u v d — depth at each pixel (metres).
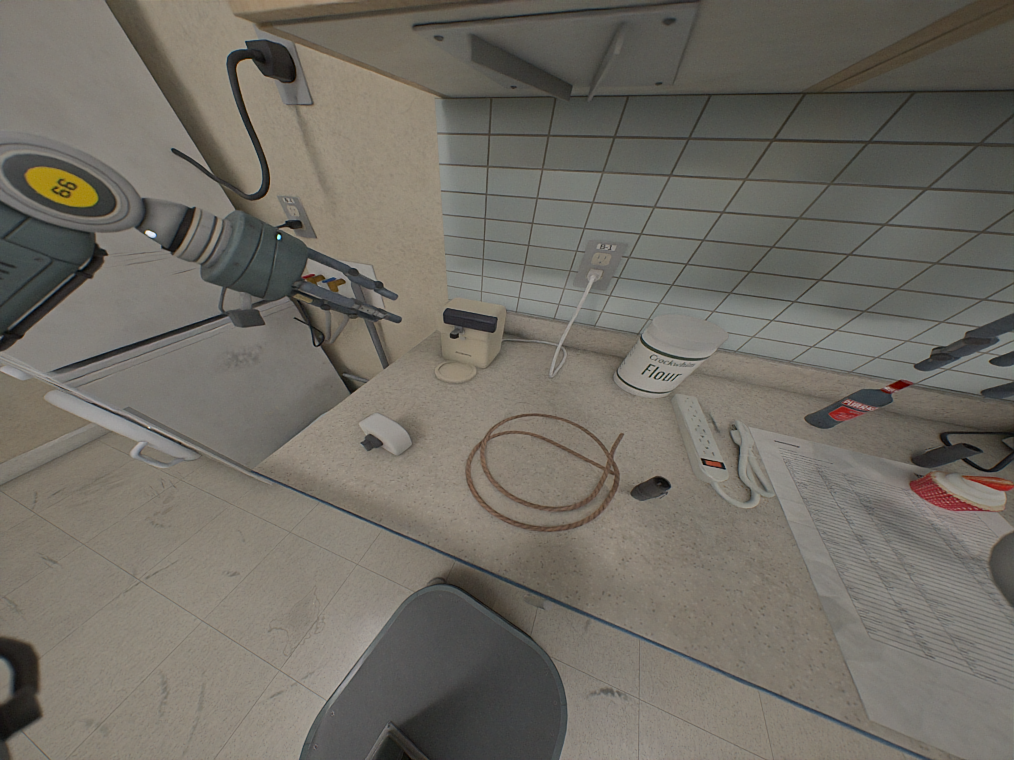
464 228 0.594
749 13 0.176
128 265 0.573
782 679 0.258
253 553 0.962
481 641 0.646
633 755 0.659
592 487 0.407
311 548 0.981
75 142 0.468
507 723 0.553
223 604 0.850
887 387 0.439
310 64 0.468
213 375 0.795
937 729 0.238
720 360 0.610
